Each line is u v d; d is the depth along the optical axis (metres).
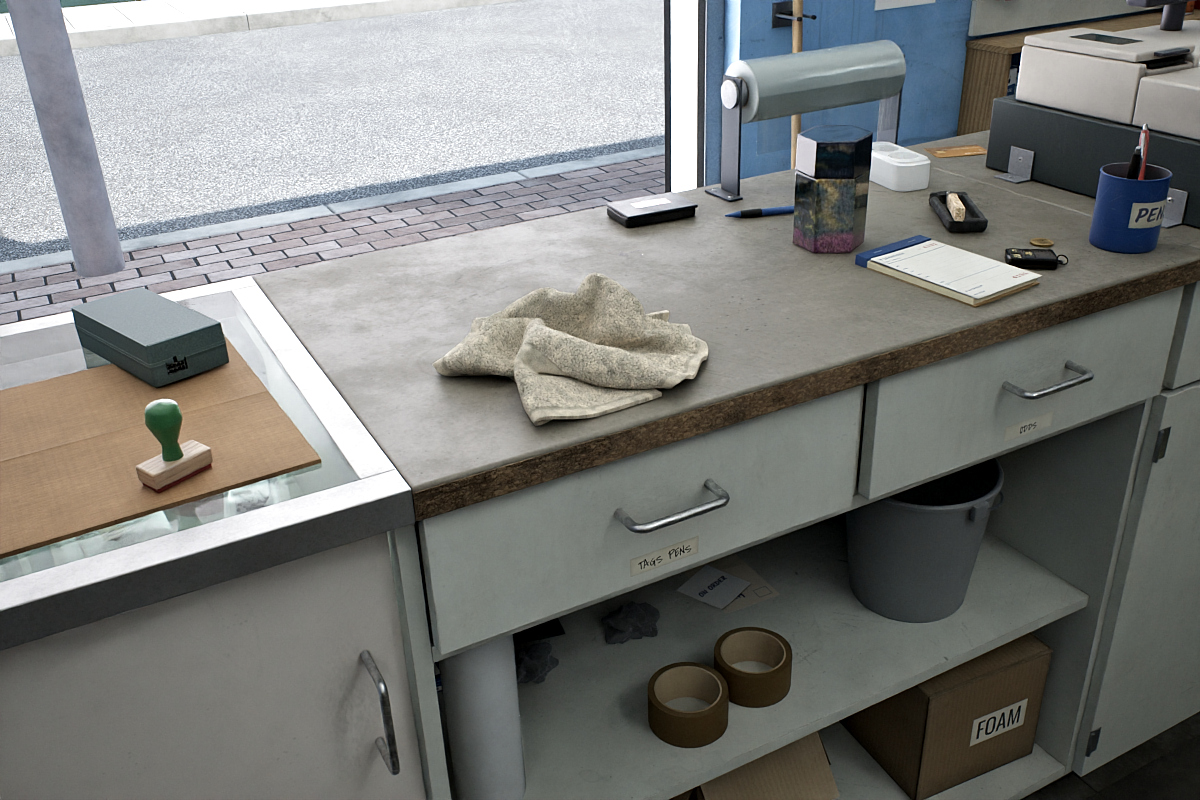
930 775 1.556
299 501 0.832
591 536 0.973
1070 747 1.606
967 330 1.079
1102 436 1.415
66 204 3.873
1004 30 3.077
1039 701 1.597
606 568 0.997
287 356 1.071
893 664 1.393
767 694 1.324
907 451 1.136
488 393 0.983
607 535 0.982
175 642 0.854
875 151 1.514
